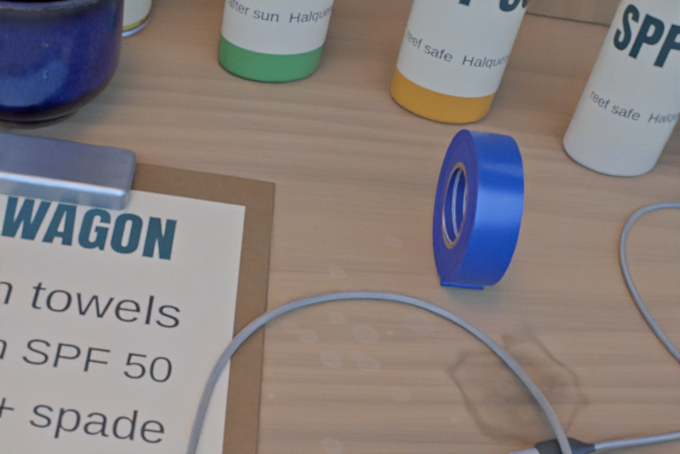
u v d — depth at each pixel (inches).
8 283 15.00
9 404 13.47
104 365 14.30
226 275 16.05
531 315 17.04
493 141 16.04
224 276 16.03
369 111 20.28
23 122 17.68
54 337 14.46
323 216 17.77
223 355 14.71
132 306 15.19
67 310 14.87
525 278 17.67
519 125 21.01
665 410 16.06
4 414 13.34
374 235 17.68
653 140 19.77
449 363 15.90
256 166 18.37
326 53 21.48
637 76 18.64
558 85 22.49
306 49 19.92
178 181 17.43
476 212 15.44
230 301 15.67
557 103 21.94
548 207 19.23
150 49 20.35
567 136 20.43
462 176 17.07
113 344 14.60
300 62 20.10
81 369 14.16
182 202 17.04
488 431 15.07
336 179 18.56
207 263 16.15
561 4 24.39
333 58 21.40
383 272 17.07
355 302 16.44
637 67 18.52
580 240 18.72
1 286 14.92
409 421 14.92
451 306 16.81
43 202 16.38
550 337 16.75
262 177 18.19
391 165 19.17
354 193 18.38
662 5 17.59
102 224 16.29
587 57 23.69
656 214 19.80
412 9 19.34
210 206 17.11
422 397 15.30
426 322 16.44
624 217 19.51
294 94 20.19
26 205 16.25
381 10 23.25
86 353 14.38
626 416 15.81
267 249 16.68
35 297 14.92
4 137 16.65
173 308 15.33
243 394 14.48
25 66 16.25
